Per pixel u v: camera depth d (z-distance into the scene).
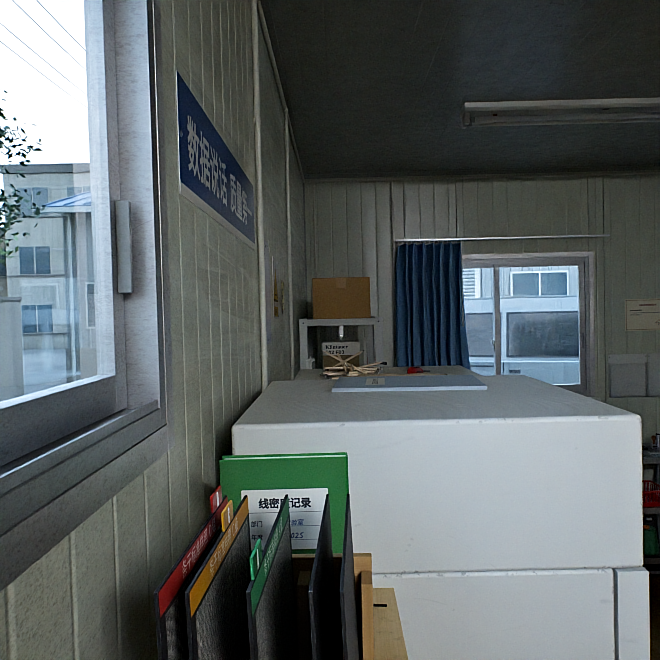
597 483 0.998
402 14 2.032
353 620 0.617
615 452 0.997
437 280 4.362
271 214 2.161
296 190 3.645
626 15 2.079
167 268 0.796
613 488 0.998
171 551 0.793
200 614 0.504
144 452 0.684
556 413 1.028
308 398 1.274
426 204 4.399
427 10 2.009
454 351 4.302
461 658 1.007
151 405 0.728
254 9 1.723
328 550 0.661
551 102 2.927
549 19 2.094
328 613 0.611
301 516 0.789
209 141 1.092
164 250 0.784
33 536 0.433
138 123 0.743
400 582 1.004
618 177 4.390
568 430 0.996
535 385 1.388
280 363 2.359
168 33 0.842
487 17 2.068
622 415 1.000
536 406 1.103
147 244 0.747
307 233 4.407
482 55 2.382
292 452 0.998
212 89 1.144
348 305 3.273
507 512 1.000
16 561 0.410
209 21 1.132
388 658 0.746
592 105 2.931
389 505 1.000
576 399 1.172
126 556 0.628
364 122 3.202
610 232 4.402
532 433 0.996
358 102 2.889
